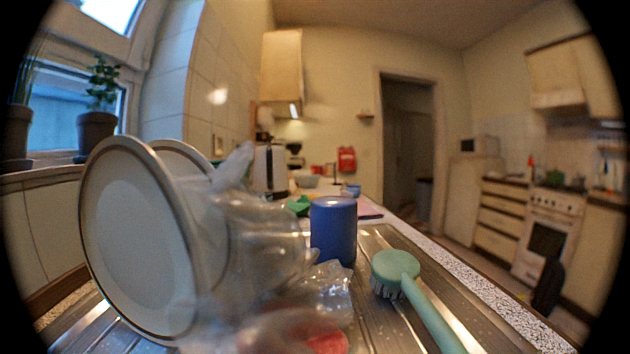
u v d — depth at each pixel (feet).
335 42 5.930
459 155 6.277
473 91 6.036
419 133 12.876
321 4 4.695
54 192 0.237
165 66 1.270
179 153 0.495
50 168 0.206
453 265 0.685
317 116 6.273
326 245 0.836
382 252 0.664
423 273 0.672
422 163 13.172
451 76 6.234
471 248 5.109
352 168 6.367
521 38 2.412
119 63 0.852
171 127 1.360
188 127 1.471
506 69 3.787
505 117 4.521
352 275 0.762
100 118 0.614
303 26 5.782
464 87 6.314
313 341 0.354
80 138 0.522
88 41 0.374
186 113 1.412
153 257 0.320
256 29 3.261
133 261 0.314
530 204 2.760
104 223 0.306
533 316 0.197
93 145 0.609
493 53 4.135
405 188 12.233
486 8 2.639
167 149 0.490
